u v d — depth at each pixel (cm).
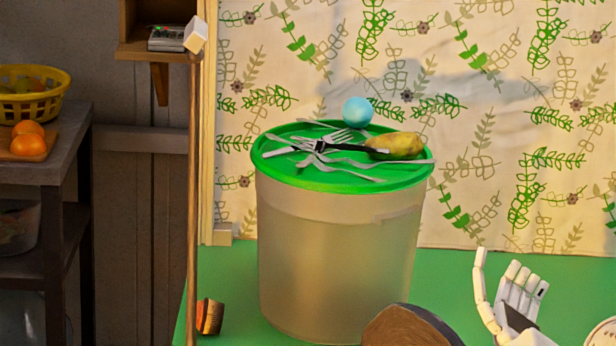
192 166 190.6
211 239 246.9
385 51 236.6
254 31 235.5
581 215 250.4
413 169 211.2
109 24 285.8
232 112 241.8
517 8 233.5
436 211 250.0
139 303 313.7
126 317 315.2
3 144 253.8
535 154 244.6
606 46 236.6
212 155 240.1
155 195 302.4
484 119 242.2
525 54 237.2
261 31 235.4
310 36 235.6
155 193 302.2
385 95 240.1
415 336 177.0
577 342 218.8
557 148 244.9
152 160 299.3
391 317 180.5
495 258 249.5
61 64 289.3
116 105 293.4
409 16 234.4
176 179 300.8
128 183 301.1
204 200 244.7
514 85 239.6
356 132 227.1
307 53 236.8
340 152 216.2
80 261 301.6
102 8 284.3
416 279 238.6
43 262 255.1
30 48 287.8
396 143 211.6
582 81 239.0
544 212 250.4
